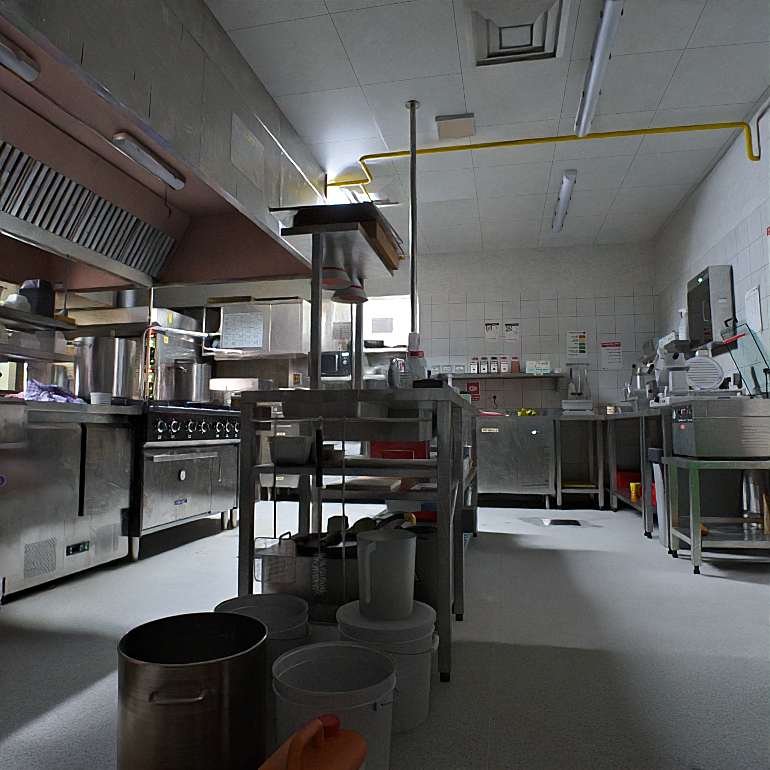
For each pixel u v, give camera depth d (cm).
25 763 121.1
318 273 186.3
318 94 334.3
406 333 642.8
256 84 314.9
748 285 367.8
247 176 297.8
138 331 570.6
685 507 350.3
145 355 575.6
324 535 220.7
